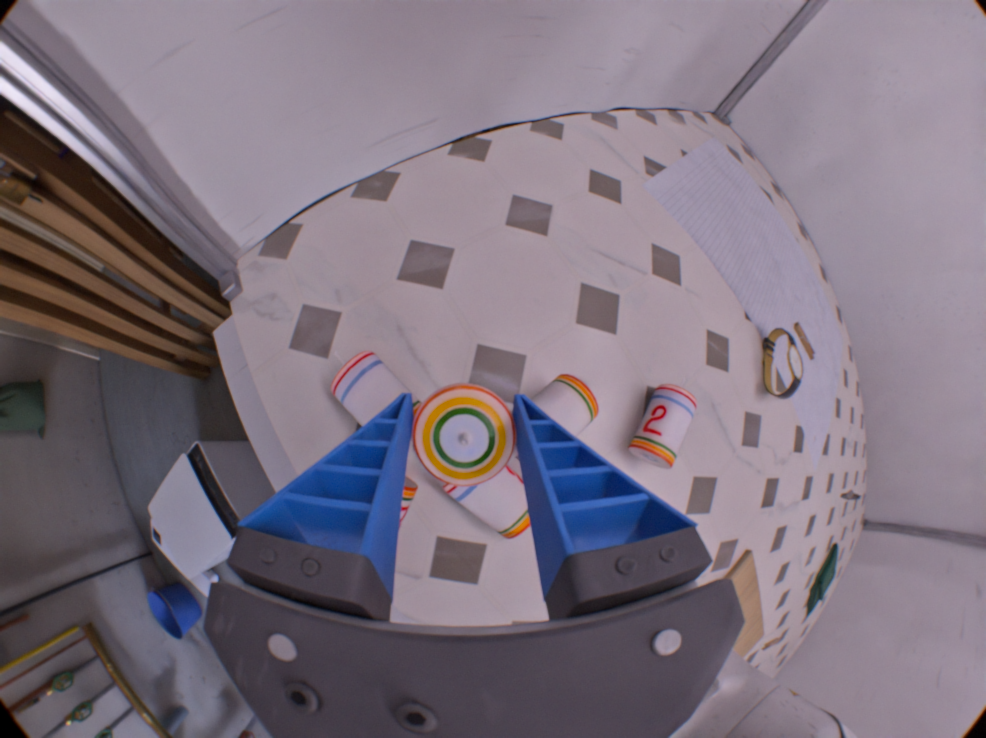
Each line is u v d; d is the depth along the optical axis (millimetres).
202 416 905
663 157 329
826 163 244
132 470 712
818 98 154
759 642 221
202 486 500
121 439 719
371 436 104
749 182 373
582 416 205
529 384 245
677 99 352
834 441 311
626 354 262
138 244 291
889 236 166
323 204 247
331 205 248
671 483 247
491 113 269
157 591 439
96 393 643
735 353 285
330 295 234
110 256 214
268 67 87
